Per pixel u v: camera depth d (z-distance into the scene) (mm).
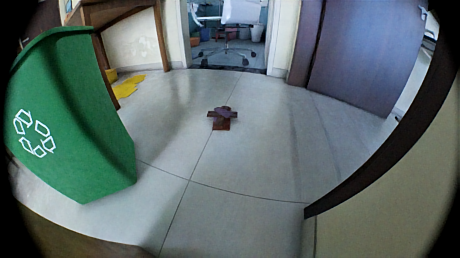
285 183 401
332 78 769
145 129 570
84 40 158
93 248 77
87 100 191
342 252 116
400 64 401
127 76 1197
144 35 979
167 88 879
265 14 2475
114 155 279
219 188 390
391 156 96
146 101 758
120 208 293
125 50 1119
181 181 399
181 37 972
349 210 151
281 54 915
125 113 667
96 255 68
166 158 461
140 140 518
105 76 537
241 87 875
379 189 103
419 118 54
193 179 408
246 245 266
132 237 238
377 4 275
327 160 459
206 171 433
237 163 460
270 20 863
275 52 917
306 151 496
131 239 232
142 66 1240
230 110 658
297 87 926
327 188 372
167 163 445
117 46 1085
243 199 366
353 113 722
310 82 864
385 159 107
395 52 384
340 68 696
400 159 79
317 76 812
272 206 347
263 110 690
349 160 449
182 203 346
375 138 542
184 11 854
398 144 87
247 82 938
